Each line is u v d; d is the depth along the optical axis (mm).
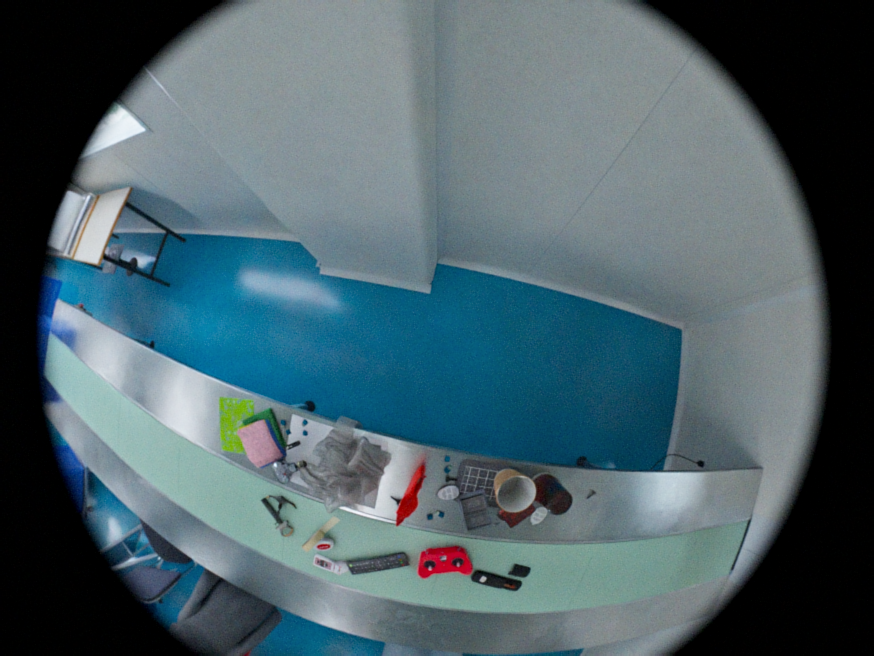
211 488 729
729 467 912
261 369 1564
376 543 709
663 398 1500
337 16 253
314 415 780
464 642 637
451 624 655
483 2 300
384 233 1075
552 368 1545
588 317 1586
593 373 1536
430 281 1571
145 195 1162
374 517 724
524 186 882
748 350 966
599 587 658
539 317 1589
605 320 1582
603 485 725
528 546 700
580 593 658
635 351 1550
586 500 720
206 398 779
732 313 1113
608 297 1575
